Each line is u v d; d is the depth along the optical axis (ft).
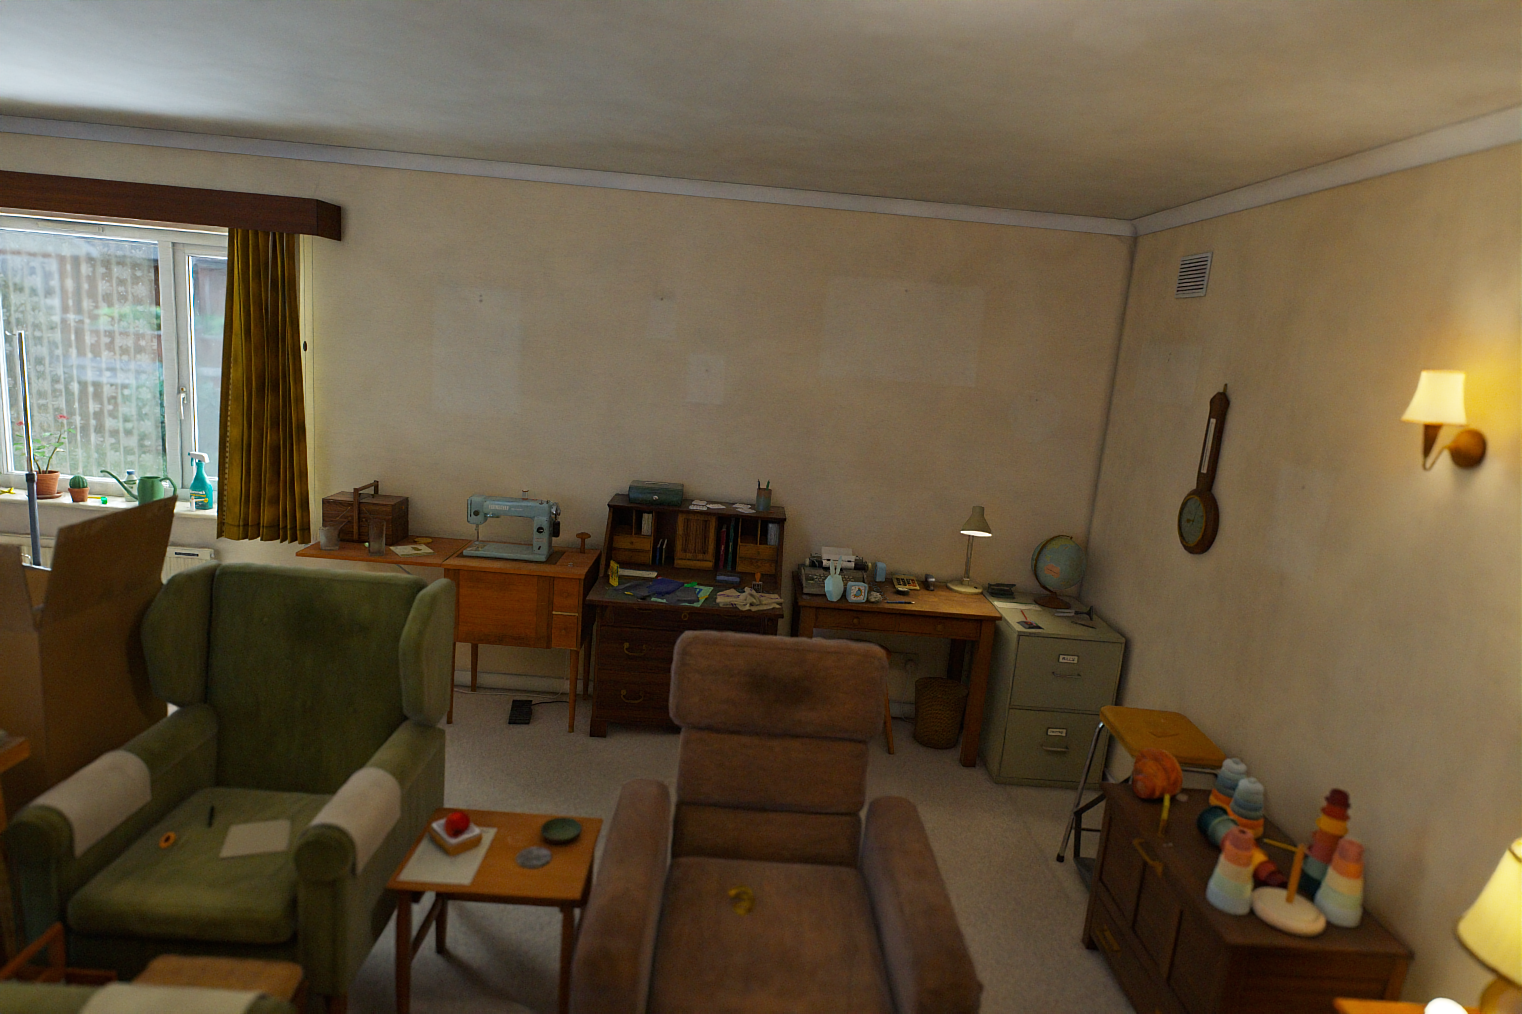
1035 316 13.434
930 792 12.218
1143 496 12.340
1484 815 6.527
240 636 8.469
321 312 13.218
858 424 13.697
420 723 8.418
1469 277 7.055
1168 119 7.665
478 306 13.246
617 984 5.718
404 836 7.946
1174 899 7.585
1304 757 8.557
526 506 12.924
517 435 13.627
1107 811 8.970
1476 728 6.655
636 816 7.403
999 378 13.603
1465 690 6.780
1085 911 9.861
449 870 7.331
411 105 9.654
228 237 12.516
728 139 9.970
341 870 6.618
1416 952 7.042
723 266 13.203
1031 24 5.767
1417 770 7.178
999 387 13.629
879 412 13.667
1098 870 9.066
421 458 13.666
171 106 10.840
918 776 12.647
